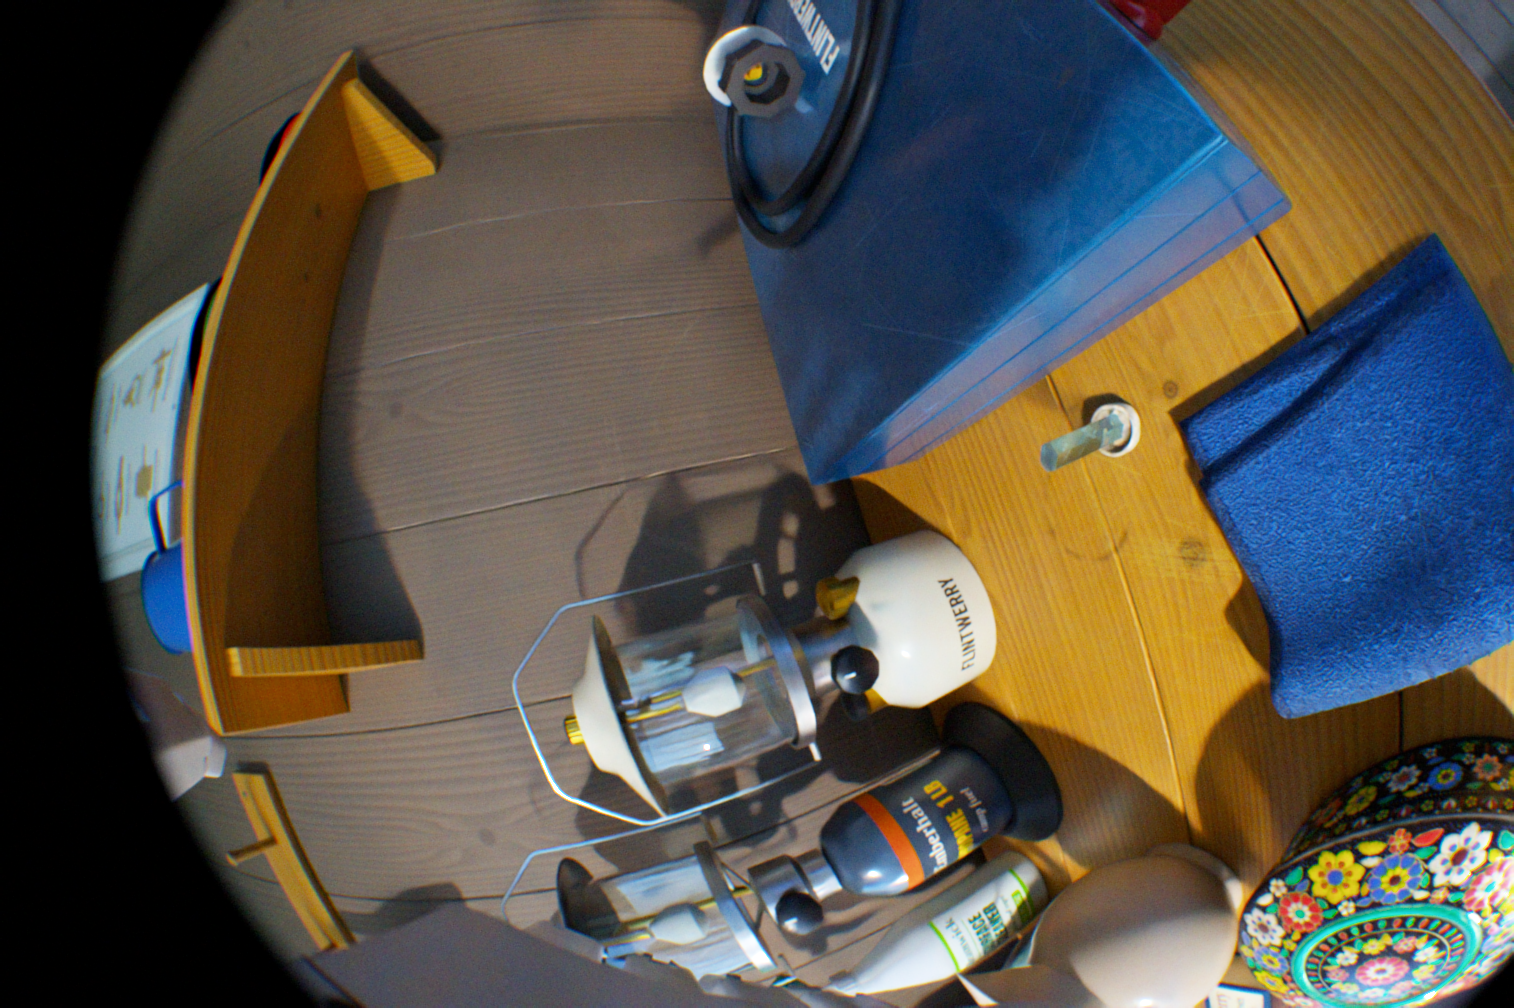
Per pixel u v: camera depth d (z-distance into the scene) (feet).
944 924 1.017
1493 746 0.211
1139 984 0.426
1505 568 0.228
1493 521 0.259
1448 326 0.318
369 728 0.755
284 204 0.546
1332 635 0.462
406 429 1.136
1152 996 0.398
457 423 1.245
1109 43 0.359
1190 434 0.694
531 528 1.286
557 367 1.481
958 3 0.496
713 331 1.811
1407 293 0.367
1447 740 0.302
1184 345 0.699
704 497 1.594
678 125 2.079
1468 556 0.285
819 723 1.496
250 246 0.417
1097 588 0.934
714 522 1.582
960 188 0.592
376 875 0.497
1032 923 1.265
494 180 1.524
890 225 0.736
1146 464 0.801
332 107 0.643
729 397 1.755
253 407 0.529
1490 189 0.213
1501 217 0.212
